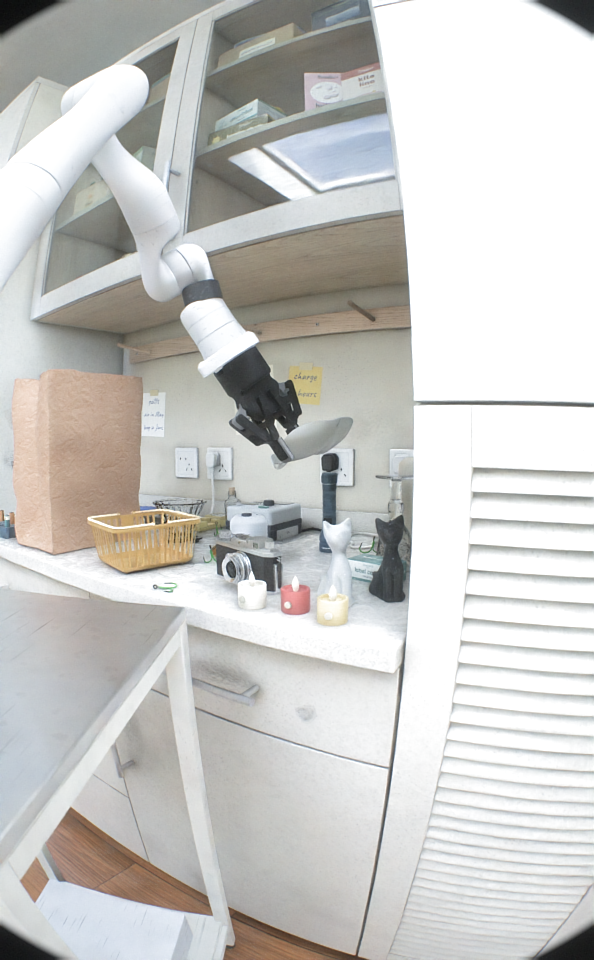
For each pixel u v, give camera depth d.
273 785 0.620
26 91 0.977
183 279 0.672
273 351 1.206
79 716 0.319
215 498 1.333
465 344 0.452
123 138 1.097
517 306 0.421
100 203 1.049
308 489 1.186
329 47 0.750
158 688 0.721
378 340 1.066
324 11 0.736
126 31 1.144
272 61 0.808
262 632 0.571
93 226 1.183
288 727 0.596
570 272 0.387
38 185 0.370
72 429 0.890
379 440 1.086
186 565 0.838
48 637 0.463
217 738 0.666
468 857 0.477
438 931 0.494
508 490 0.446
